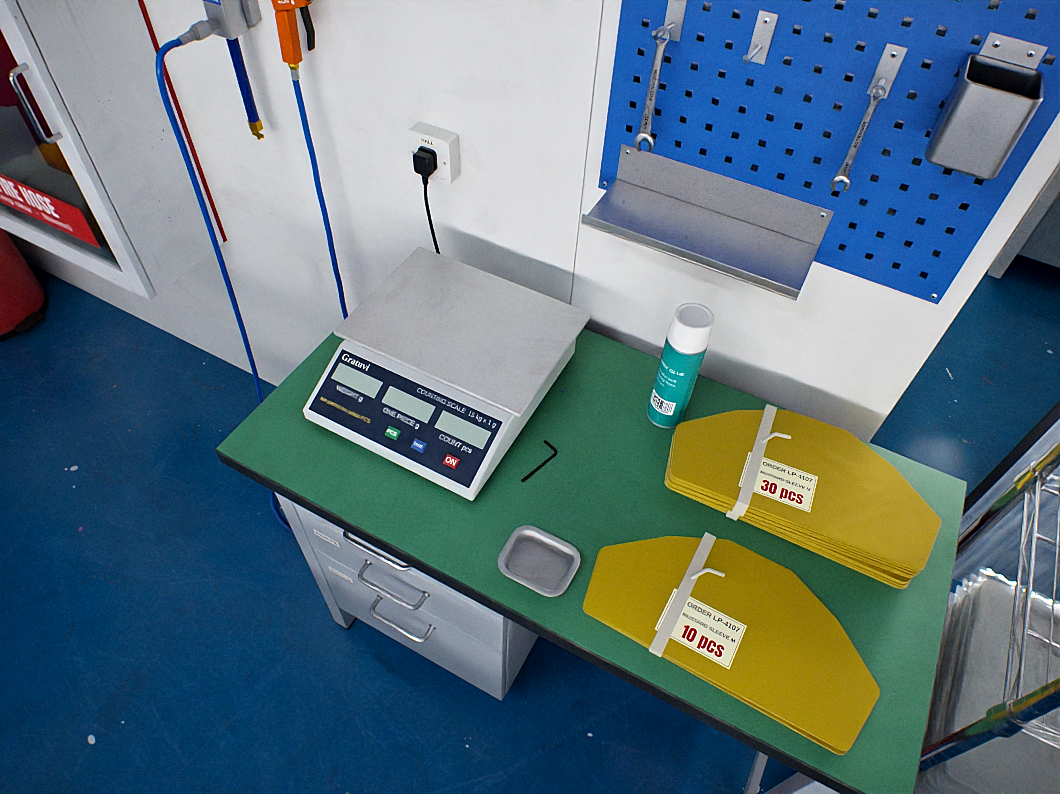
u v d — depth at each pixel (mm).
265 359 2200
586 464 1157
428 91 1185
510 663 1438
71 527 1951
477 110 1164
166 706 1663
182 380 2299
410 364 1143
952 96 745
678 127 992
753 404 1248
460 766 1607
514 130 1157
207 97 1471
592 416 1220
